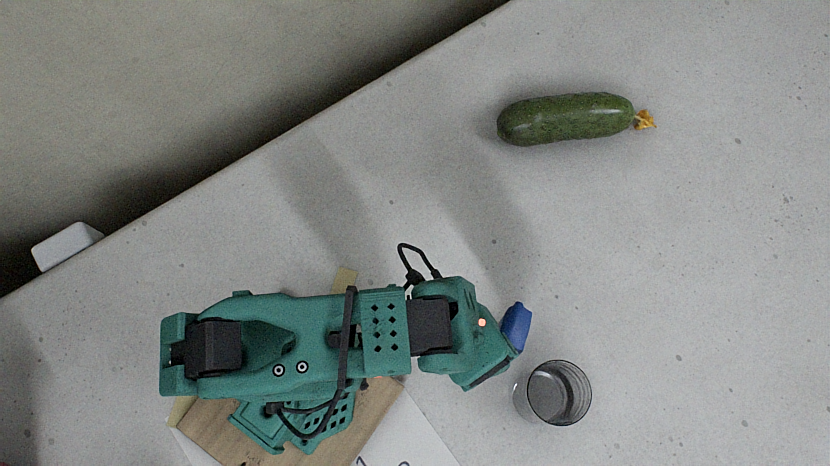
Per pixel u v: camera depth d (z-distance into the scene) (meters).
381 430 0.614
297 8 0.763
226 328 0.402
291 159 0.697
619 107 0.657
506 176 0.685
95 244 0.680
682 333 0.633
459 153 0.694
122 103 0.730
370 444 0.611
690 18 0.733
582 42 0.728
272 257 0.666
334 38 0.856
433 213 0.675
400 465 0.605
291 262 0.664
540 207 0.674
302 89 0.914
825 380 0.617
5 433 0.623
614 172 0.683
